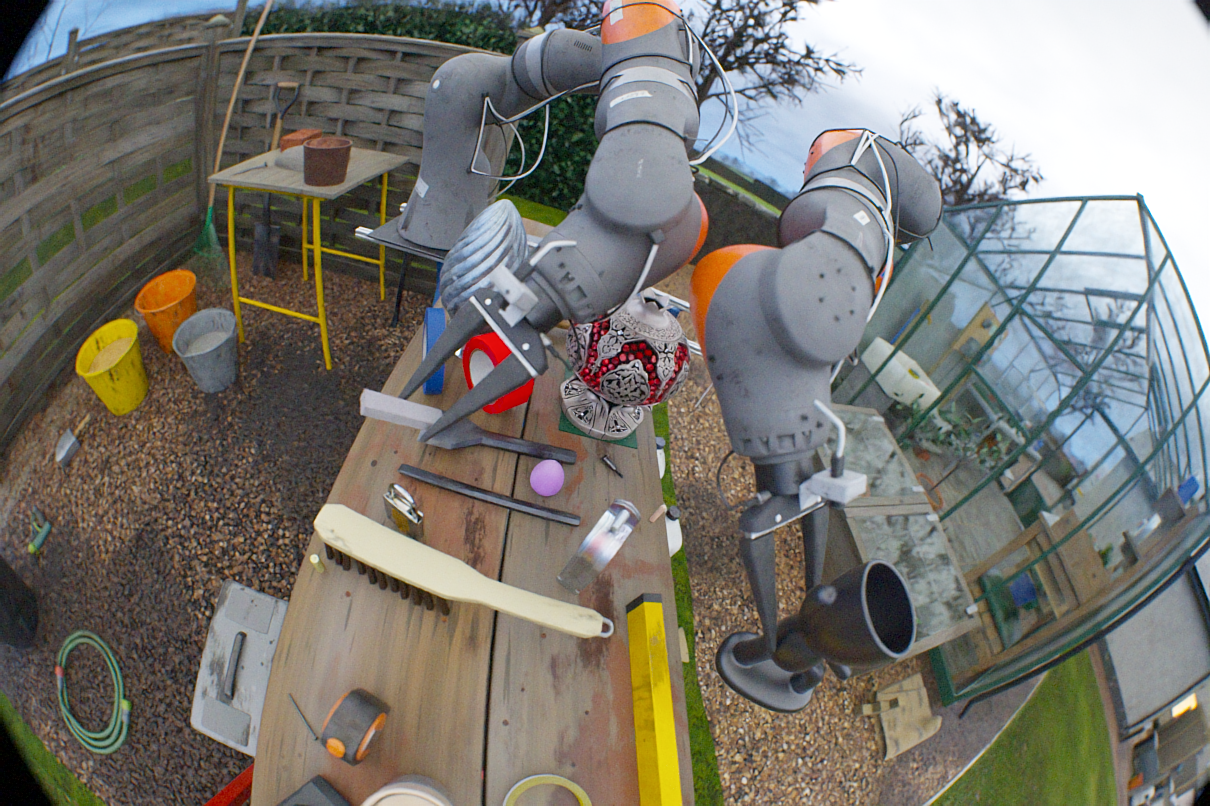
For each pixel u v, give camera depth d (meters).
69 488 0.359
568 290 0.347
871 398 2.573
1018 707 1.214
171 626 0.449
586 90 0.547
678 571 1.330
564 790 0.253
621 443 0.626
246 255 1.469
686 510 1.554
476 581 0.327
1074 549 0.927
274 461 0.952
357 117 1.180
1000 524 3.034
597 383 0.522
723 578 1.375
